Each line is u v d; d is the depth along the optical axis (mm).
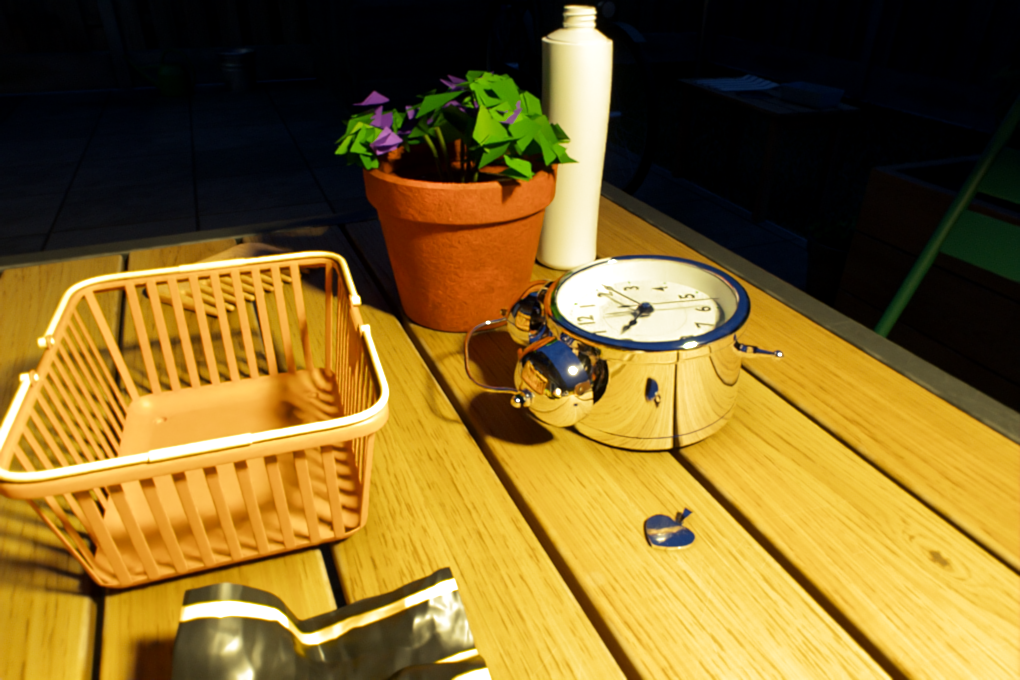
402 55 3901
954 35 4397
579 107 507
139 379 429
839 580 303
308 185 3080
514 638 276
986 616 288
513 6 3399
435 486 351
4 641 270
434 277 459
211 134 3838
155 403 394
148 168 3269
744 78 3097
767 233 2681
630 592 297
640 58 2545
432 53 3960
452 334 486
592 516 336
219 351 459
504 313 436
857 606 291
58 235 2529
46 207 2785
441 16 3881
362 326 320
